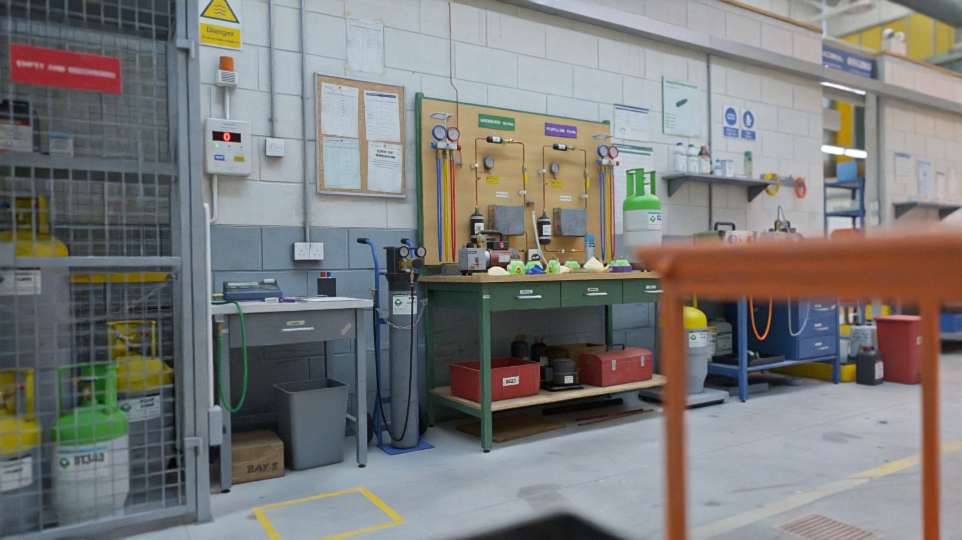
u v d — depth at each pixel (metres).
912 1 11.205
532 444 3.185
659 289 3.671
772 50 5.344
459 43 3.752
